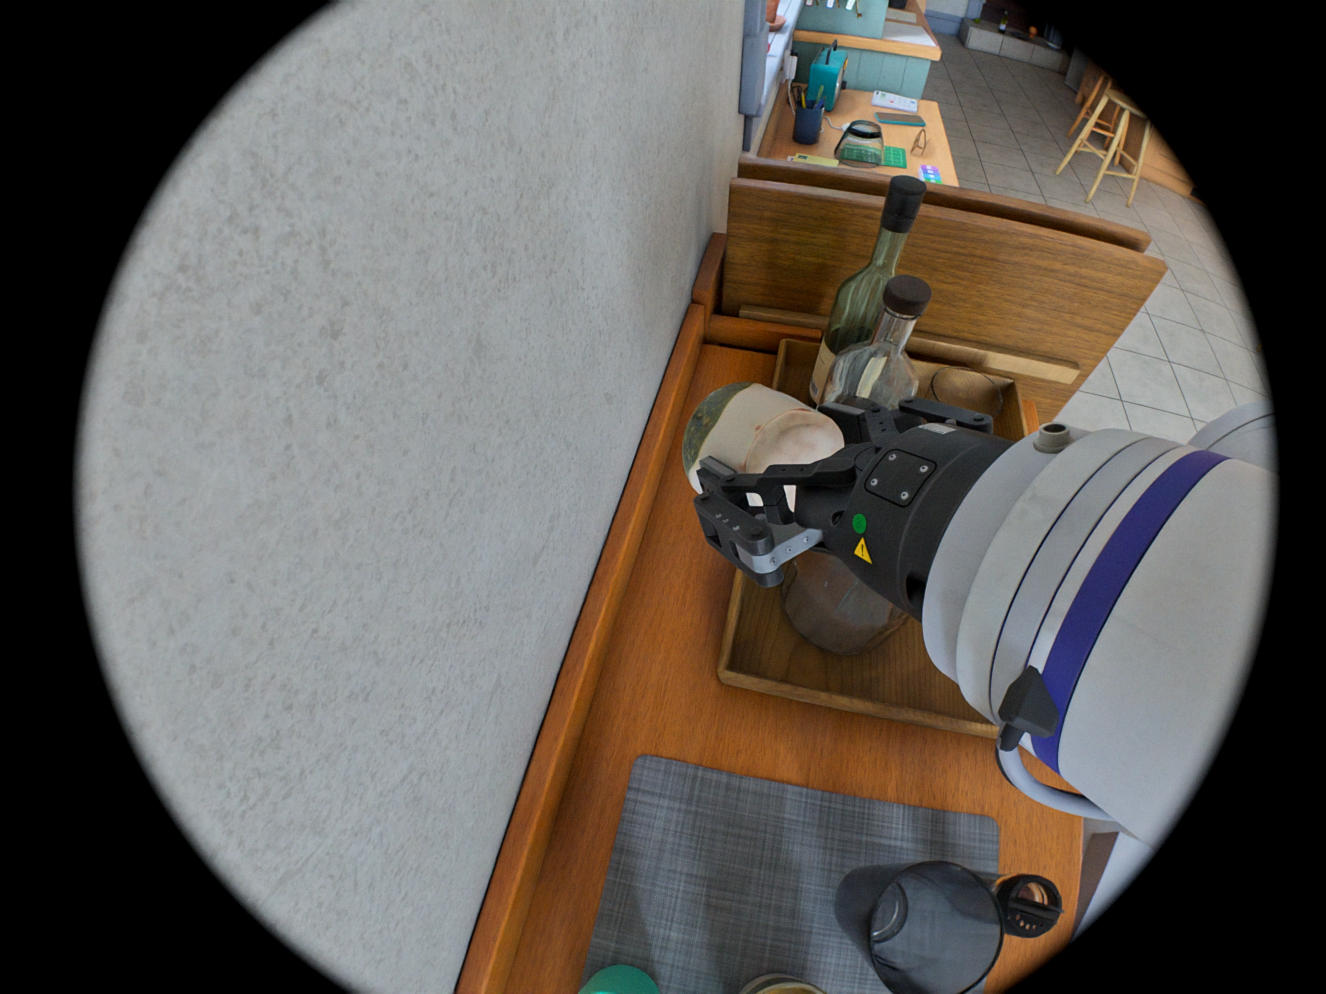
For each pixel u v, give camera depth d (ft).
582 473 1.332
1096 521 0.366
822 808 1.436
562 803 1.458
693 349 2.238
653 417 1.954
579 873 1.358
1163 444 0.393
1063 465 0.416
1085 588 0.352
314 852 0.559
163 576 0.352
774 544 0.693
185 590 0.374
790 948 1.244
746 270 2.307
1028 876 0.997
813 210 2.003
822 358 1.948
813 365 2.342
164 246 0.300
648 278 1.588
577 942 1.262
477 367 0.761
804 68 5.532
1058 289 1.985
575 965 1.230
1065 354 2.225
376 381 0.561
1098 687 0.332
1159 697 0.292
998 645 0.411
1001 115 11.161
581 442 1.279
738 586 1.662
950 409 0.842
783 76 4.305
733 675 1.513
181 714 0.375
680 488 2.044
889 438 0.764
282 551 0.473
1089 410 5.979
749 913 1.295
